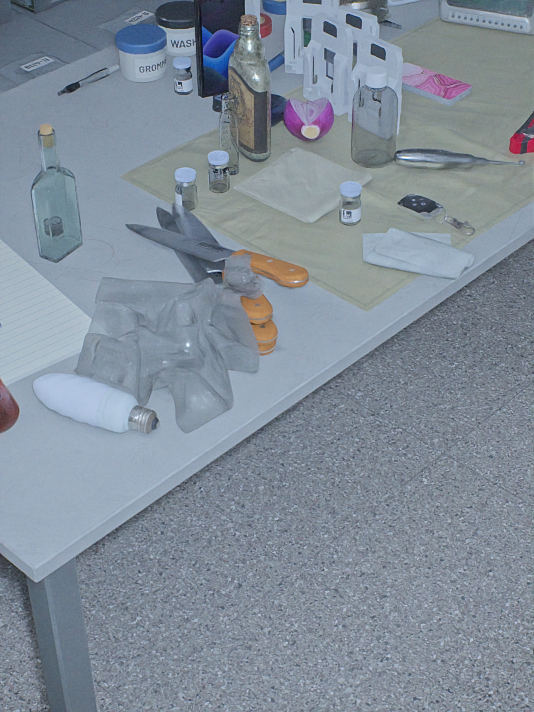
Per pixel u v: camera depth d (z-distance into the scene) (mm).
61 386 1413
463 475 2488
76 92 2024
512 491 2453
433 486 2466
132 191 1800
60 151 1886
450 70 2065
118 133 1924
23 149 1891
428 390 2680
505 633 2195
